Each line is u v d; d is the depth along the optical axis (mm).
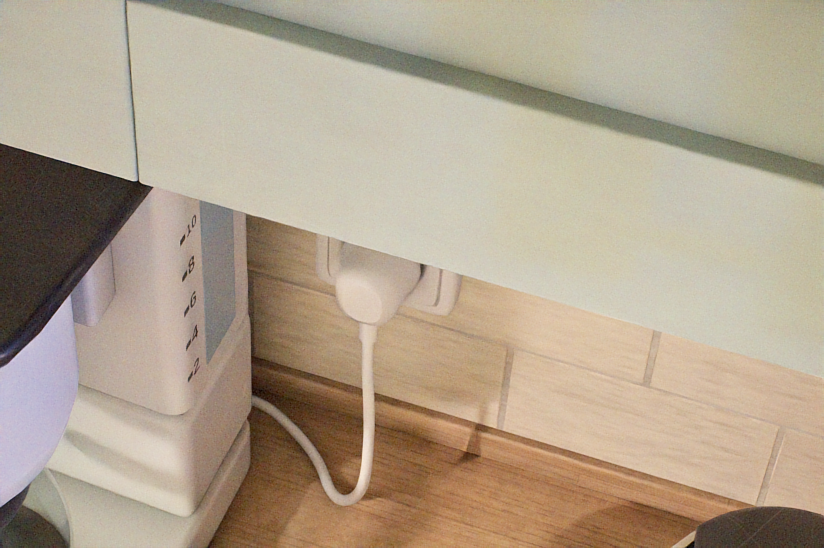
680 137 523
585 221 550
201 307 1001
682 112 522
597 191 541
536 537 1163
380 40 537
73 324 913
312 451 1185
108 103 577
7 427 870
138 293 971
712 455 1134
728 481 1147
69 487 1119
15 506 968
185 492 1087
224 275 1019
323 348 1177
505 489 1182
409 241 579
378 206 573
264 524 1160
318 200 579
